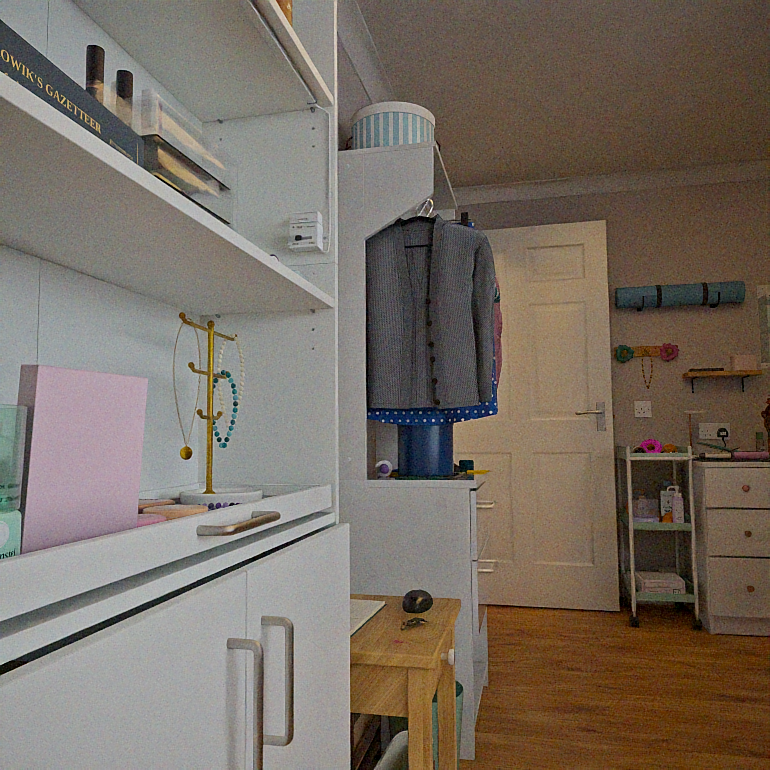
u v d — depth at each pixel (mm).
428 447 2017
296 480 1094
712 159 3363
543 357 3450
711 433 3385
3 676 391
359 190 1987
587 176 3554
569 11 2180
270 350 1122
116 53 940
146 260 796
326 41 1140
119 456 575
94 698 453
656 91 2692
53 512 519
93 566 489
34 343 771
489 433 3490
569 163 3397
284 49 959
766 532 2855
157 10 872
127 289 949
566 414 3404
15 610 415
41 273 785
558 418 3412
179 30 915
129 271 848
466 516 1844
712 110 2854
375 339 1980
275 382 1115
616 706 2142
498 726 2002
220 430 1132
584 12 2186
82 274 857
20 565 420
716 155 3315
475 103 2776
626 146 3203
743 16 2214
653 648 2720
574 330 3420
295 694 824
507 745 1878
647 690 2273
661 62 2483
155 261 801
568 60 2464
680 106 2817
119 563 519
